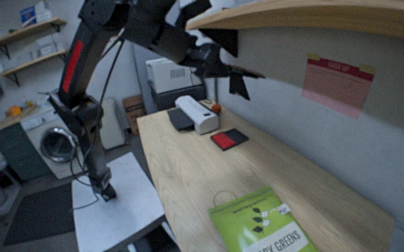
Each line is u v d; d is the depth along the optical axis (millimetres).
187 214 361
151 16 163
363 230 229
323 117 421
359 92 295
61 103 216
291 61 466
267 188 392
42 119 900
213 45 198
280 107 579
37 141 932
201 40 960
